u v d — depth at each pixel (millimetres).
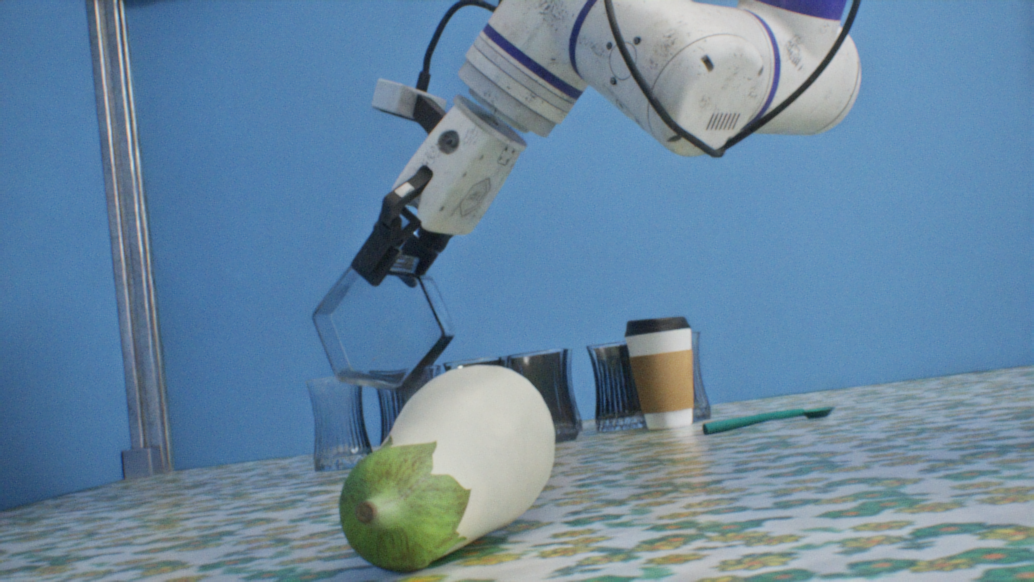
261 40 1701
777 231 1649
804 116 1069
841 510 536
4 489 1287
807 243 1646
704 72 933
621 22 977
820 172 1650
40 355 1408
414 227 1088
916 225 1639
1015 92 1641
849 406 1241
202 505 1012
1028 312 1625
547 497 740
